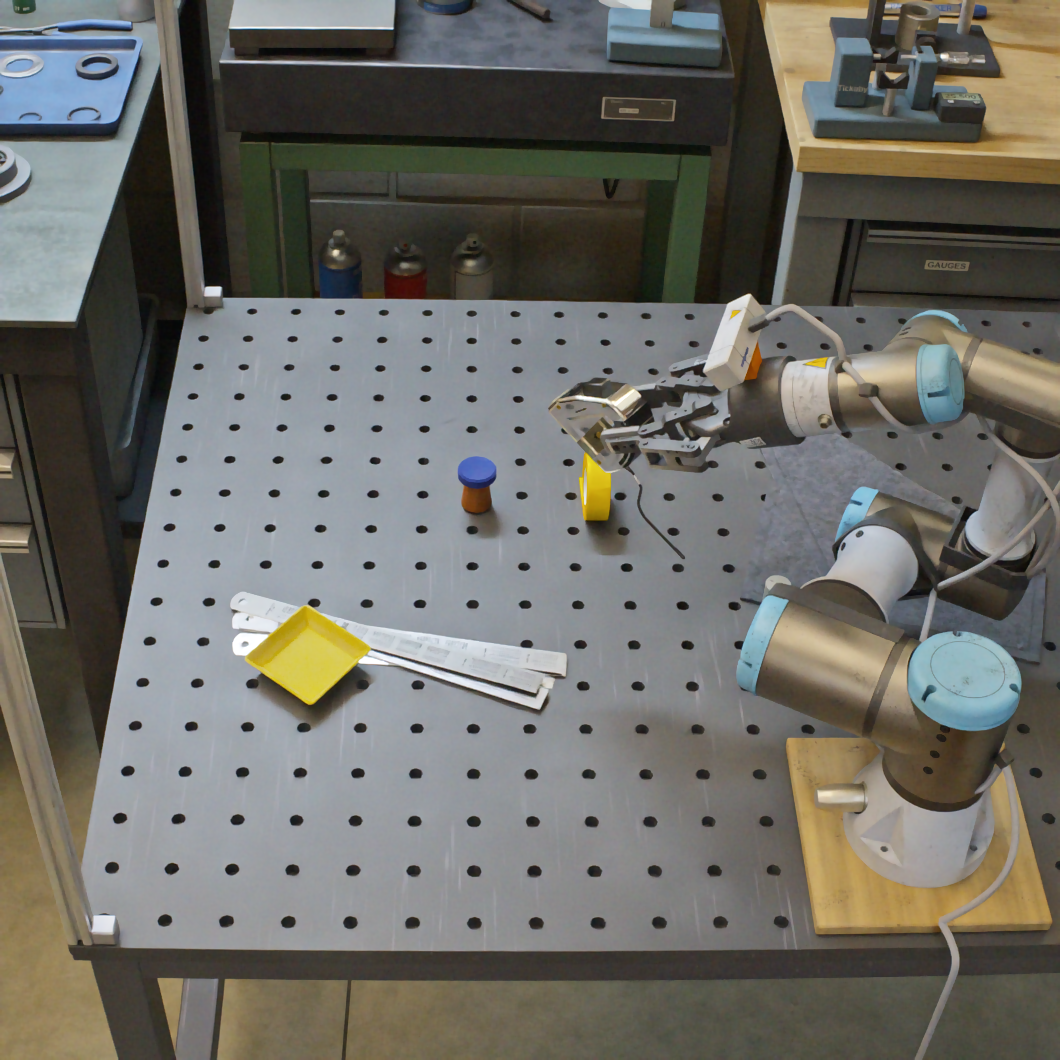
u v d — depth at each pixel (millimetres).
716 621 1668
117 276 2276
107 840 1459
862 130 1970
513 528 1751
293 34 2052
